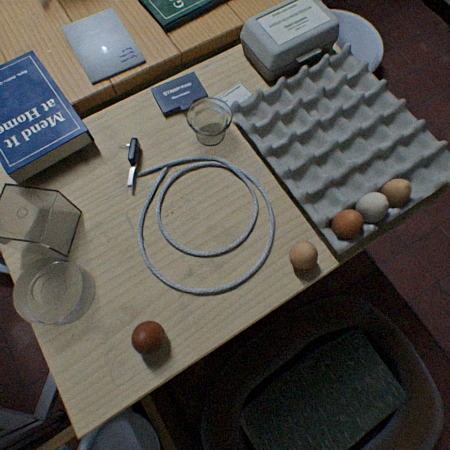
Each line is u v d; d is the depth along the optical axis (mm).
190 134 564
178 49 605
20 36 608
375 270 1219
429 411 934
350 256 495
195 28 620
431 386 979
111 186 530
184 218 512
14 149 494
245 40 581
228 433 903
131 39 600
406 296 1187
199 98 573
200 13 627
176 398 1070
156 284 478
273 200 524
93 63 580
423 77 1524
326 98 562
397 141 526
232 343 1128
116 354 446
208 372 1097
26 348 1117
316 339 1117
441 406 951
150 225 508
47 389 950
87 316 462
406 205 495
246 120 546
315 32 553
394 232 1268
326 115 564
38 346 1119
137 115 576
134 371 439
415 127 537
